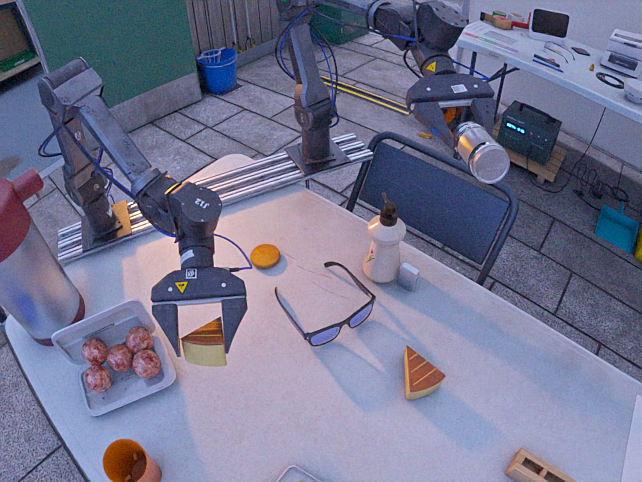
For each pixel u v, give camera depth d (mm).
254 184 981
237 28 3002
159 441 590
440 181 996
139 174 603
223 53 2929
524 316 731
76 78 557
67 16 1860
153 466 515
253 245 877
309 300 779
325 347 710
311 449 586
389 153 1064
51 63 1958
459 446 573
